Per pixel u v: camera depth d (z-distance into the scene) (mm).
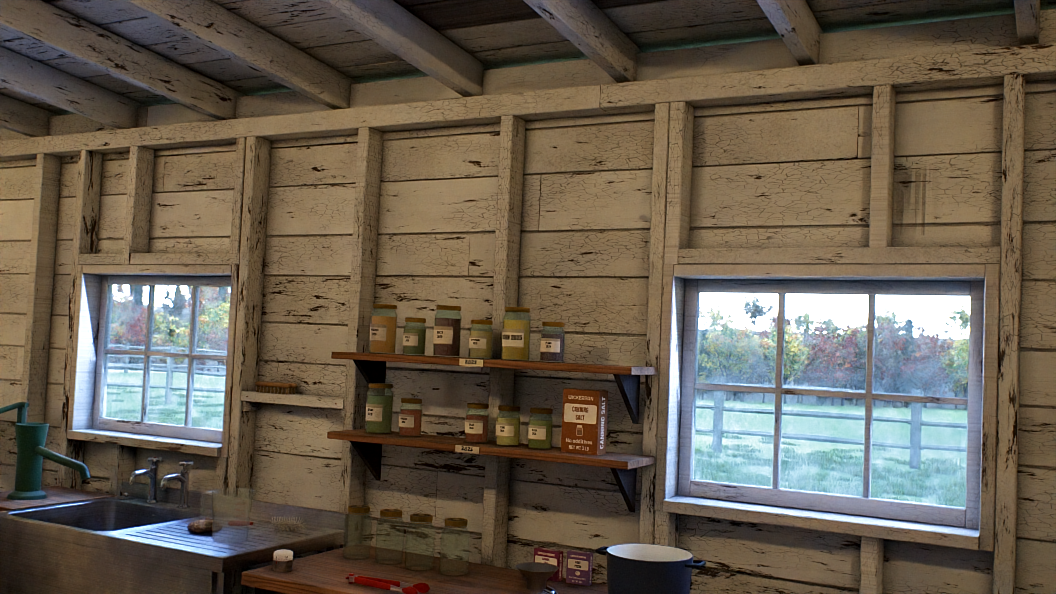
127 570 3387
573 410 3170
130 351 4485
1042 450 2758
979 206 2873
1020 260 2730
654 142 3250
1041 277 2787
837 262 2954
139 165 4409
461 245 3692
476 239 3663
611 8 3145
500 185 3513
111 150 4545
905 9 2966
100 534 3455
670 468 3189
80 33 3596
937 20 3021
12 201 4941
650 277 3227
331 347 3946
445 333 3397
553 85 3551
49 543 3581
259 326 4111
